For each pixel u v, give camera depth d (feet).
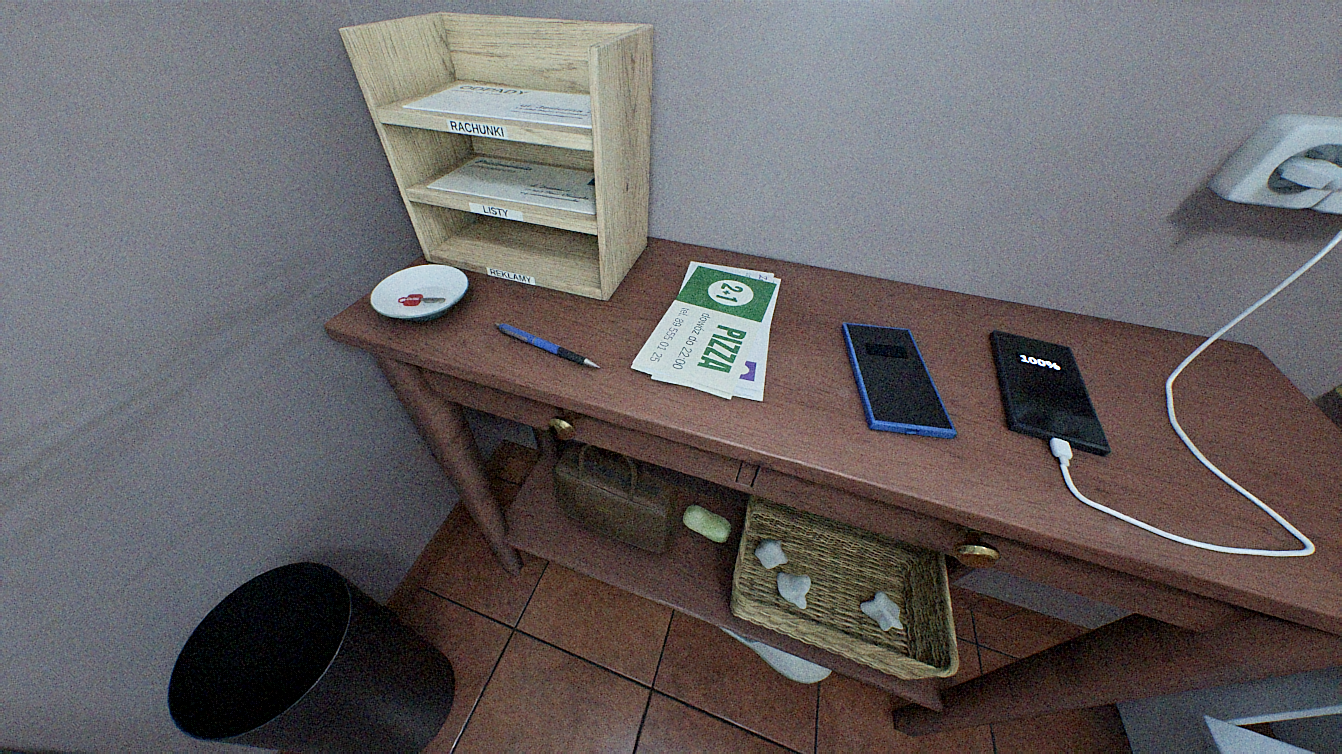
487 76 1.755
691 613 2.738
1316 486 1.162
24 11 1.140
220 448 1.849
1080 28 1.227
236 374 1.835
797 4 1.394
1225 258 1.456
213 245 1.648
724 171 1.816
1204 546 1.034
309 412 2.195
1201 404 1.368
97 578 1.574
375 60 1.462
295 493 2.236
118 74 1.319
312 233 1.984
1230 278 1.487
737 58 1.543
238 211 1.695
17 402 1.296
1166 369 1.481
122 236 1.414
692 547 3.030
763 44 1.492
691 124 1.738
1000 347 1.510
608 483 2.701
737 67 1.560
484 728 2.837
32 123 1.196
